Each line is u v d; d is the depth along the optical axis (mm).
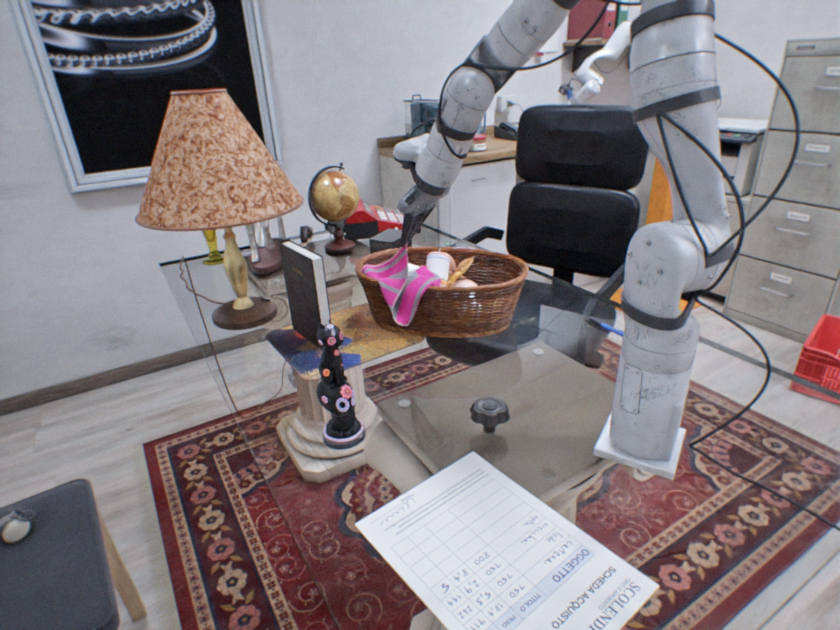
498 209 2613
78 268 2198
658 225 619
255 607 1388
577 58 3144
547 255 1948
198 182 983
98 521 1073
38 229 2075
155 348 2487
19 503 1105
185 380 2442
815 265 2375
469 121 791
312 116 2482
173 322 2488
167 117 1007
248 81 2275
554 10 660
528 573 597
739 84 3023
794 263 2448
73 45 1921
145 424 2146
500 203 2605
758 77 2929
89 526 1050
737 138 2623
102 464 1934
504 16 700
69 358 2305
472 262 1238
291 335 1148
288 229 2622
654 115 590
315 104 2469
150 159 2186
